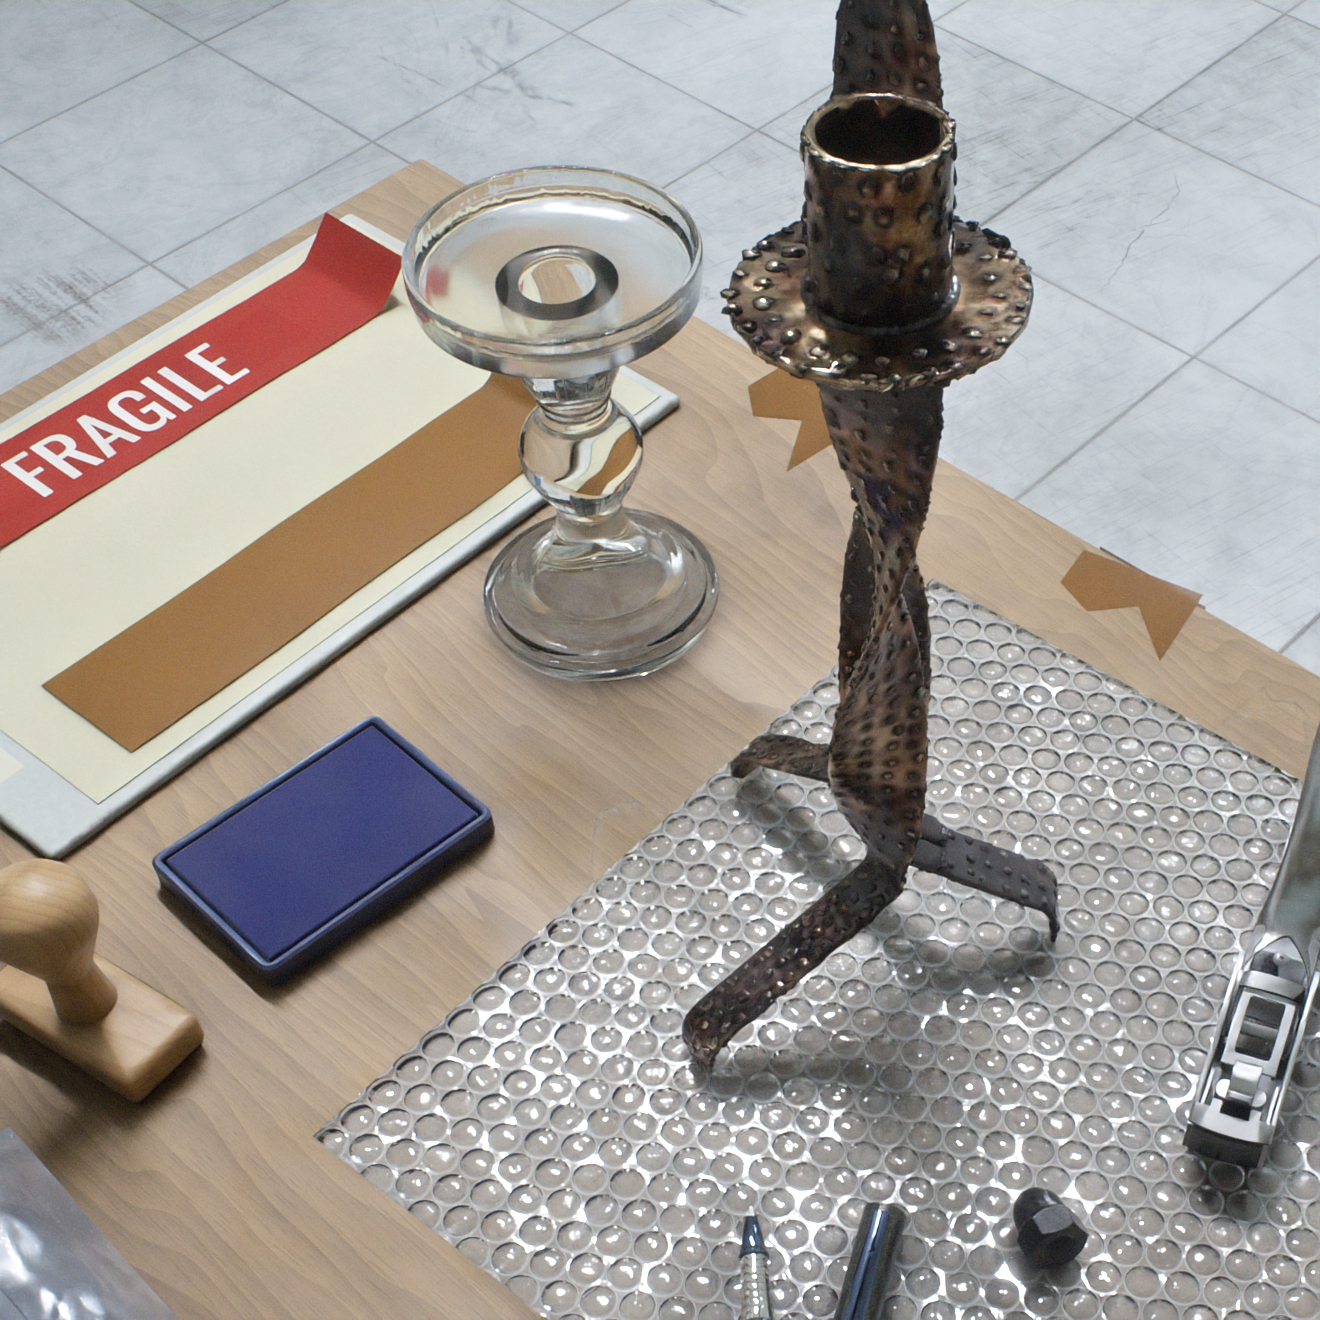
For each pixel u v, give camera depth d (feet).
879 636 1.596
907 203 1.225
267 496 2.469
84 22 7.800
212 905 2.081
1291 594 6.019
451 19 7.842
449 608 2.384
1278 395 6.562
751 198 7.169
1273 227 7.102
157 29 7.776
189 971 2.071
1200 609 2.397
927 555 2.446
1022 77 7.647
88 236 6.993
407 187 2.881
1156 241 7.046
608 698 2.302
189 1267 1.873
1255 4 7.974
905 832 1.881
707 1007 1.964
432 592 2.399
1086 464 6.352
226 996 2.053
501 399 2.578
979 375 6.604
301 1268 1.874
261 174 7.221
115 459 2.502
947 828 2.025
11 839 2.170
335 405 2.571
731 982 1.964
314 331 2.655
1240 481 6.313
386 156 7.296
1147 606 2.398
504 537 2.457
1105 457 6.373
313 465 2.504
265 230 7.025
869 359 1.274
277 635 2.327
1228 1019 1.931
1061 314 6.798
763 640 2.359
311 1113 1.973
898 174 1.205
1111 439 6.424
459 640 2.353
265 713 2.282
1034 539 2.465
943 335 1.289
